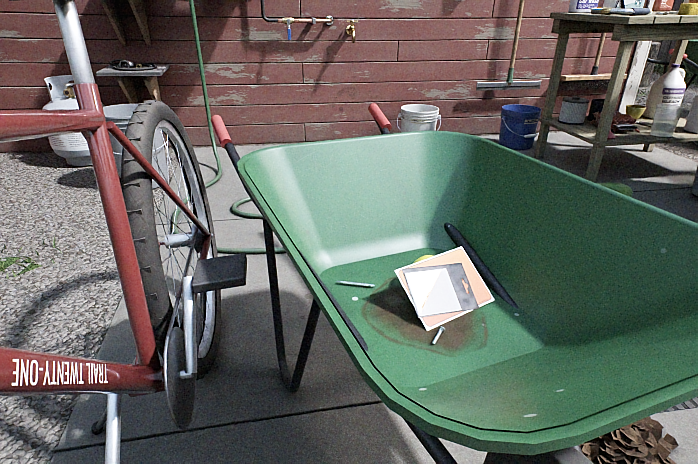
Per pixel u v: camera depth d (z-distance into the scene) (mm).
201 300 1063
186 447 1031
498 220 1050
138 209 850
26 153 2865
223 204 2204
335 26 2885
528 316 913
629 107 2757
